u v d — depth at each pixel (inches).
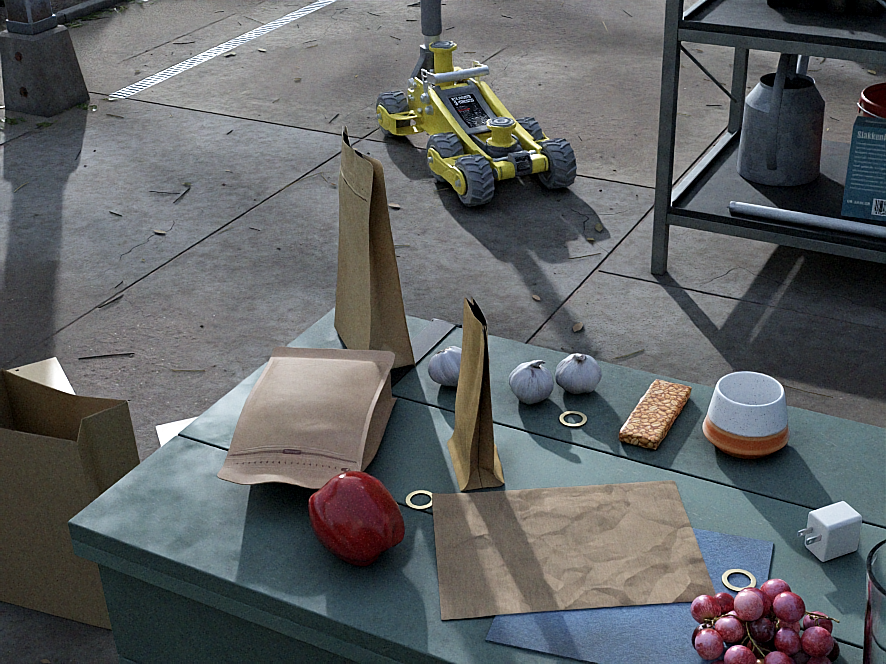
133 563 47.93
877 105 109.19
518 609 43.48
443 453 52.03
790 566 45.22
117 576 49.88
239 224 125.64
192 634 49.20
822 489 49.10
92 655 73.36
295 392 50.87
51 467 69.89
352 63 170.21
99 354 103.78
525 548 46.35
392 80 163.56
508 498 49.12
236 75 167.44
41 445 69.25
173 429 93.60
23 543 74.16
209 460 52.12
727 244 118.20
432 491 49.78
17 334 107.19
